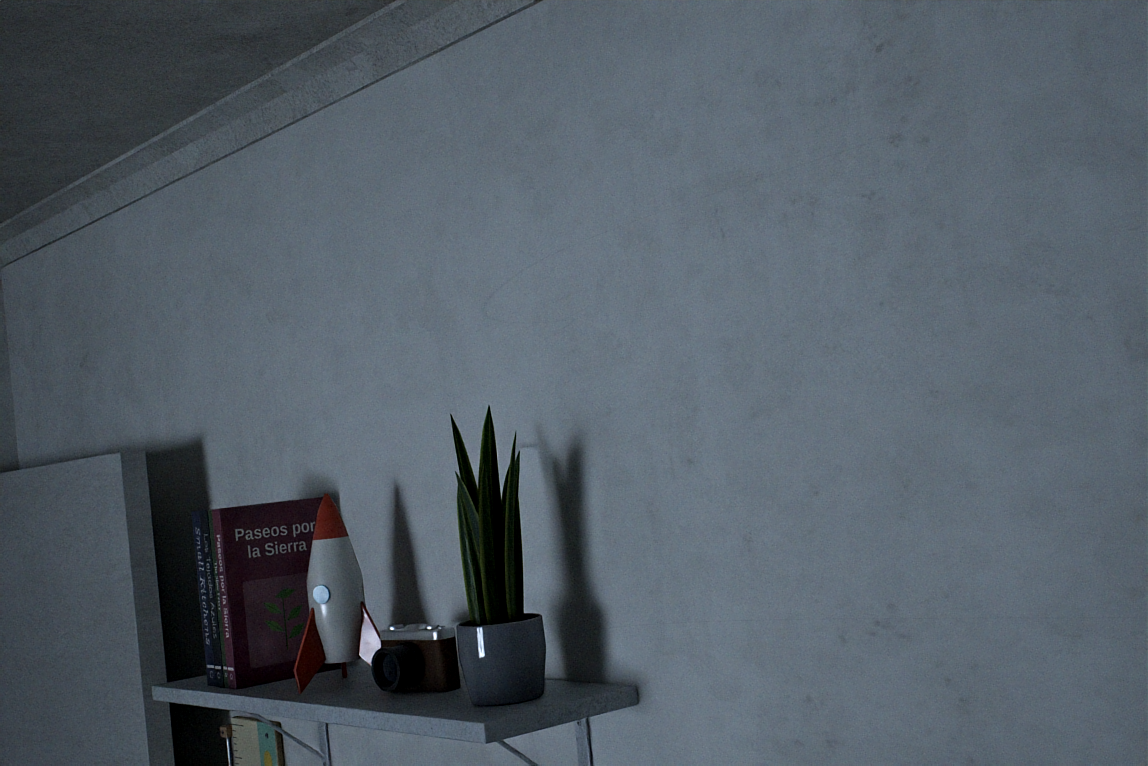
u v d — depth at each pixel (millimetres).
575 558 1620
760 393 1395
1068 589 1156
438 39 1743
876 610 1303
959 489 1229
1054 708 1171
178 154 2263
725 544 1442
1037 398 1167
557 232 1612
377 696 1677
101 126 2151
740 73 1392
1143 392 1098
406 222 1836
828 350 1329
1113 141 1106
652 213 1495
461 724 1449
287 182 2056
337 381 1984
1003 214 1182
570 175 1590
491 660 1507
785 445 1375
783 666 1392
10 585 2525
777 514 1387
